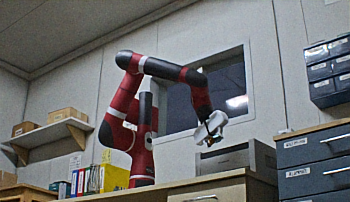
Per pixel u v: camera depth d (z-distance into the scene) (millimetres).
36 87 4385
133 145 2380
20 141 3870
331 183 1672
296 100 2452
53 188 3141
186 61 3124
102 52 3817
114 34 3748
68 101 3908
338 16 2452
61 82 4100
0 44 3976
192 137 2848
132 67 2126
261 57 2719
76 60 4065
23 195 2757
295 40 2596
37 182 3792
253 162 2005
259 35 2790
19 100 4360
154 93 3301
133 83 2302
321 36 2485
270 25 2760
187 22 3271
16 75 4406
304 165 1779
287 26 2671
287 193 1783
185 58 3147
